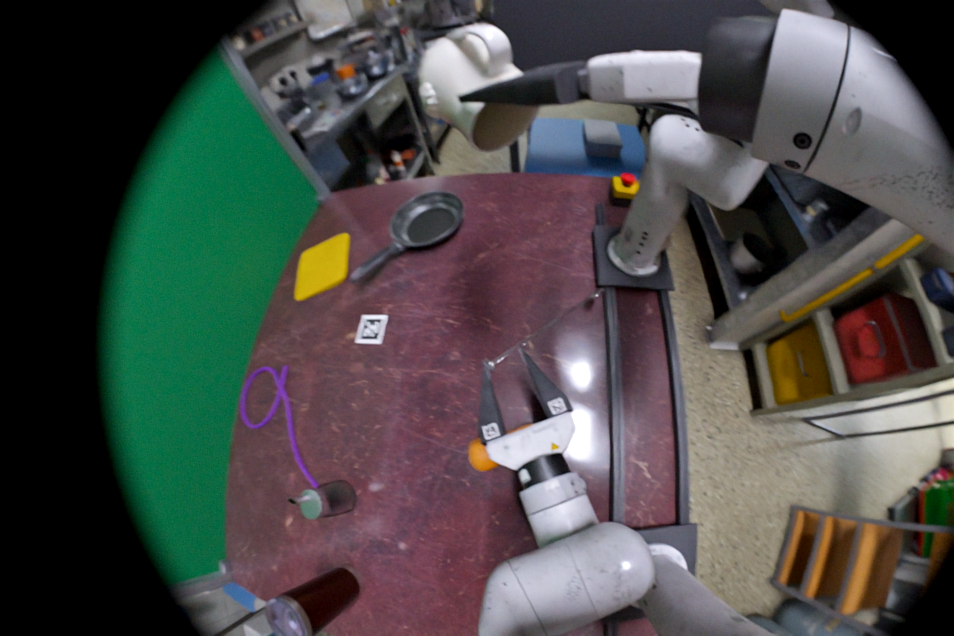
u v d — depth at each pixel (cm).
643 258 50.0
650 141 29.9
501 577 15.8
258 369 46.7
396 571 35.1
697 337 135.4
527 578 15.5
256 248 46.3
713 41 5.9
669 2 42.3
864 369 61.7
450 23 152.7
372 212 63.7
